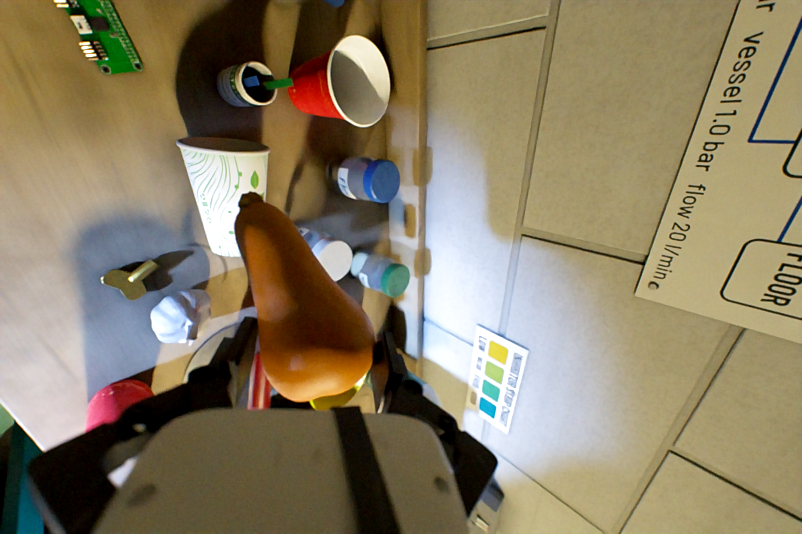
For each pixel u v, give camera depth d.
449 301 0.545
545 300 0.416
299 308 0.155
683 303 0.309
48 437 0.297
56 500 0.083
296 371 0.153
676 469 0.371
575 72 0.309
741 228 0.264
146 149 0.286
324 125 0.407
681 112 0.267
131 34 0.258
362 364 0.167
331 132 0.418
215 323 0.381
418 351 0.631
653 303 0.330
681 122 0.269
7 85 0.221
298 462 0.092
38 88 0.231
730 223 0.267
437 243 0.518
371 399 0.682
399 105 0.448
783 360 0.275
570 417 0.451
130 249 0.299
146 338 0.332
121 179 0.280
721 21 0.236
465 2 0.360
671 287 0.312
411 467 0.101
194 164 0.273
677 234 0.294
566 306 0.398
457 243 0.488
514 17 0.330
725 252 0.275
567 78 0.315
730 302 0.284
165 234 0.316
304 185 0.412
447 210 0.480
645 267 0.321
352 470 0.092
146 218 0.301
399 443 0.109
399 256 0.564
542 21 0.316
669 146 0.280
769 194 0.246
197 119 0.307
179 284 0.339
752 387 0.296
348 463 0.094
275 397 0.484
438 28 0.392
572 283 0.383
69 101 0.244
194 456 0.088
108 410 0.284
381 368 0.170
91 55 0.241
